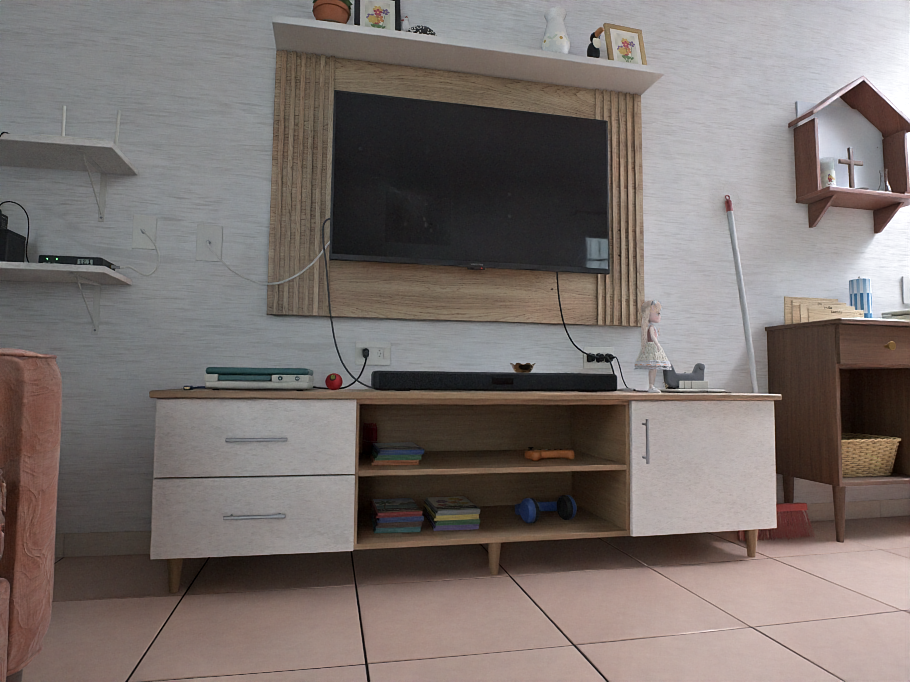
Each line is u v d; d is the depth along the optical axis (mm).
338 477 1500
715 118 2302
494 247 1926
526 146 1974
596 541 1972
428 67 2025
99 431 1766
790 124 2360
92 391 1769
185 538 1414
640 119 2194
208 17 1914
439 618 1321
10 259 1612
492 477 2008
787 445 2163
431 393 1546
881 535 2058
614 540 1985
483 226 1923
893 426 2150
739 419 1759
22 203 1761
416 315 1964
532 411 2054
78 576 1553
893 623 1294
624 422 1707
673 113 2263
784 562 1745
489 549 1625
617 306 2114
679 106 2271
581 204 2003
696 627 1278
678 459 1707
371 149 1861
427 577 1596
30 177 1770
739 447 1753
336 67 1962
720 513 1725
